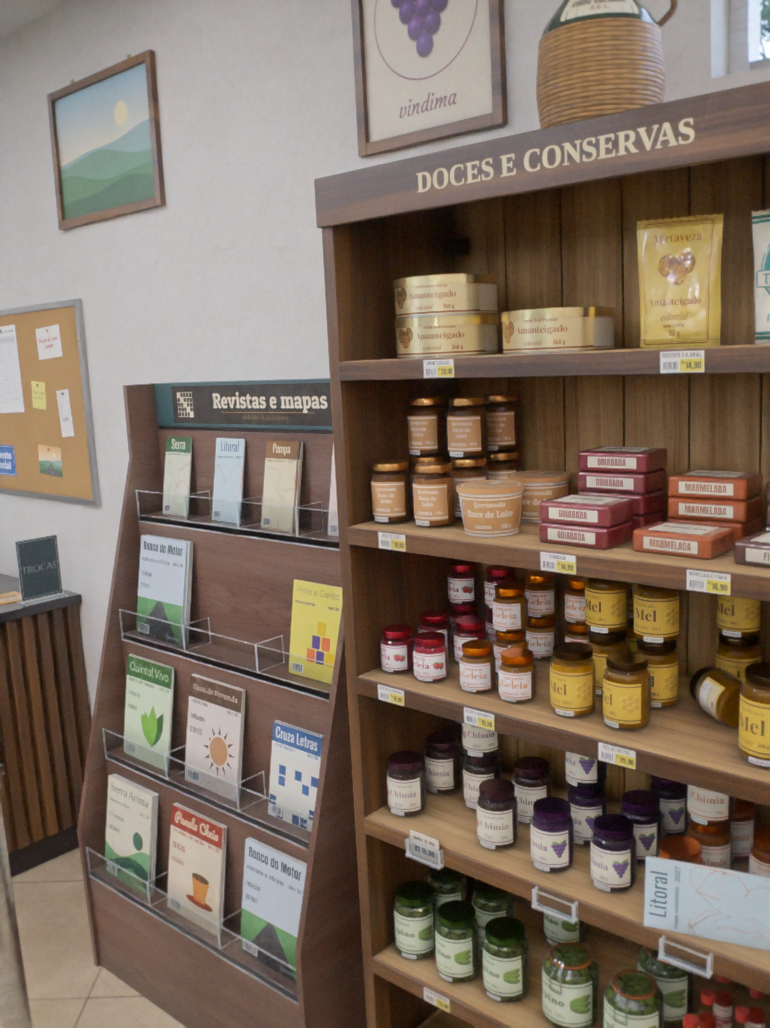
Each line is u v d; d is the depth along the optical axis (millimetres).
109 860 2572
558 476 1681
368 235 1725
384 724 1870
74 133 2781
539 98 1464
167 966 2393
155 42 2480
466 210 1876
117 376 2841
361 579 1786
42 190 2962
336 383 1710
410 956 1877
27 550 3077
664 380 1657
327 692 2088
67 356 2990
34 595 3108
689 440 1650
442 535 1617
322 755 2011
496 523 1578
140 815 2476
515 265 1822
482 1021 1716
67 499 3121
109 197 2712
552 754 1949
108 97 2641
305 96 2154
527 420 1861
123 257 2726
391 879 1926
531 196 1774
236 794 2279
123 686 2639
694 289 1393
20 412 3253
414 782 1821
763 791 1285
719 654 1577
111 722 2619
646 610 1532
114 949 2575
